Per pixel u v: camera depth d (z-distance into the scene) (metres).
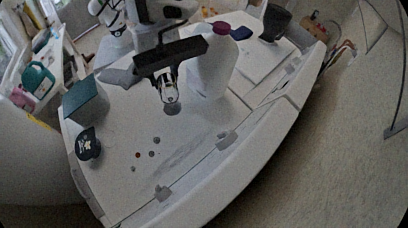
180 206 0.213
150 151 0.406
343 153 0.189
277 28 0.521
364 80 0.220
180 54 0.200
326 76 0.684
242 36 0.631
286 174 0.374
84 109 0.354
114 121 0.438
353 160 0.145
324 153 0.265
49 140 0.330
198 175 0.287
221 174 0.244
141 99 0.482
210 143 0.434
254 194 0.442
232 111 0.486
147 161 0.394
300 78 0.370
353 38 0.435
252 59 0.583
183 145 0.425
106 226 0.277
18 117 0.174
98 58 0.715
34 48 0.582
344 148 0.196
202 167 0.322
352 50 0.335
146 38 0.222
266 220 0.252
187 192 0.235
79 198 0.447
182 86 0.516
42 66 0.387
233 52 0.310
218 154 0.328
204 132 0.447
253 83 0.536
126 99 0.478
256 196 0.416
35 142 0.239
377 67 0.154
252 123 0.346
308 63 0.416
